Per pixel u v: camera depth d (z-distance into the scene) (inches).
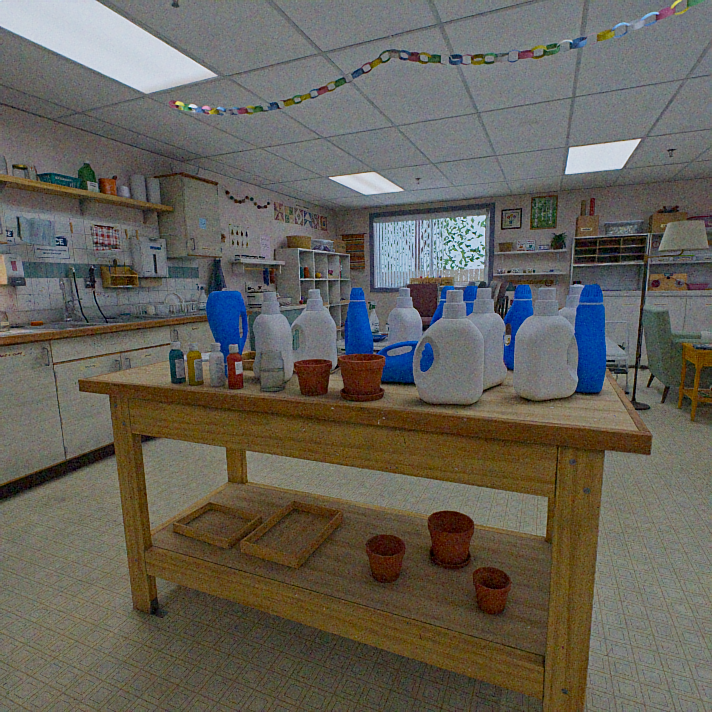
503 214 251.22
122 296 147.01
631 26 70.29
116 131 133.75
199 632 59.68
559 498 38.61
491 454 40.31
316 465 113.71
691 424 139.24
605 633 58.13
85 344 111.47
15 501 97.68
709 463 110.07
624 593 65.41
